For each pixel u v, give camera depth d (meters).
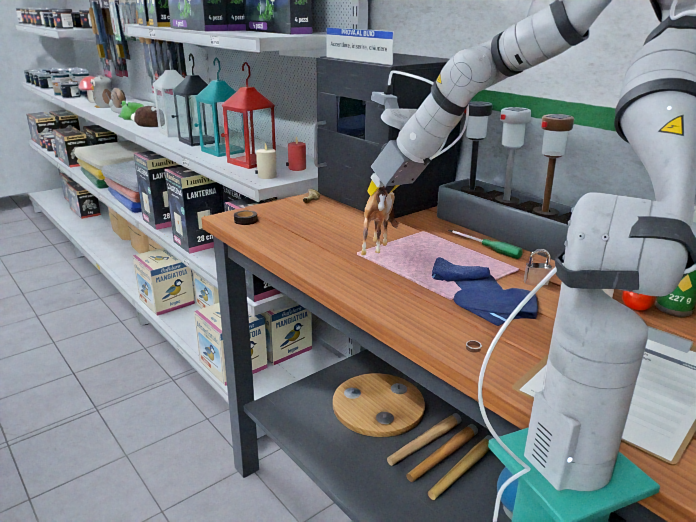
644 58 0.636
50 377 2.338
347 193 1.613
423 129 0.988
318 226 1.479
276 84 2.132
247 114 1.830
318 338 2.347
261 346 2.100
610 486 0.653
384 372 1.907
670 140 0.576
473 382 0.884
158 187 2.371
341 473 1.498
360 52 1.456
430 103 0.966
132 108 2.628
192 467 1.895
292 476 1.863
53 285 3.089
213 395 2.241
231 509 1.740
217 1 1.792
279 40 1.583
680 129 0.574
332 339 2.281
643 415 0.806
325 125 1.613
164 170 2.364
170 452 1.957
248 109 1.822
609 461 0.636
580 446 0.624
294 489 1.814
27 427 2.064
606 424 0.608
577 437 0.620
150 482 1.834
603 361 0.577
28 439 2.008
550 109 1.396
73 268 3.287
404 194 1.530
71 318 2.770
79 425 2.076
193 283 2.640
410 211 1.568
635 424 0.789
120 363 2.432
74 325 2.711
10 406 2.169
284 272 1.258
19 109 3.990
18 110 3.988
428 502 1.413
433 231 1.454
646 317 1.065
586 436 0.616
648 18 1.175
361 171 1.541
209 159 2.012
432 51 1.633
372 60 1.430
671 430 0.778
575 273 0.555
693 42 0.621
